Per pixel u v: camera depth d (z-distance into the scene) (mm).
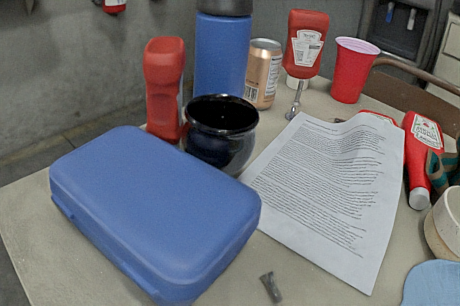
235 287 249
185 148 348
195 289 204
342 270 231
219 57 356
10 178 1540
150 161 311
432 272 186
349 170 330
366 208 271
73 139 1780
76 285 275
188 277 200
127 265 241
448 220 183
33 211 366
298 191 332
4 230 343
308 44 489
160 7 1806
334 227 276
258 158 395
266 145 418
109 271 285
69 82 1721
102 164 315
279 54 438
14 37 1431
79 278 282
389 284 201
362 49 459
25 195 392
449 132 443
